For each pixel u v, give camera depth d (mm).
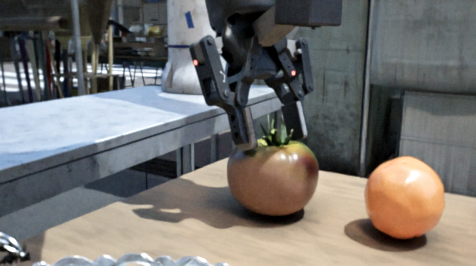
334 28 2339
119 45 5788
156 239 377
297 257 348
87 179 578
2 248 193
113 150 617
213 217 423
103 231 391
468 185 2100
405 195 351
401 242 375
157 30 5486
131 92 1071
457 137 2086
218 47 396
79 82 3443
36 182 508
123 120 725
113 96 1001
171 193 486
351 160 2421
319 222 414
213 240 376
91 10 3529
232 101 392
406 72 2041
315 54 2415
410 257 350
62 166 539
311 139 2526
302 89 456
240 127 393
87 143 572
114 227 399
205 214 430
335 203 461
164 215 427
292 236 384
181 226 403
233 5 397
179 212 434
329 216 427
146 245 366
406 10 1986
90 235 383
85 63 4107
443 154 2133
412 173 358
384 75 2084
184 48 1037
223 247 364
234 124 398
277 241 375
